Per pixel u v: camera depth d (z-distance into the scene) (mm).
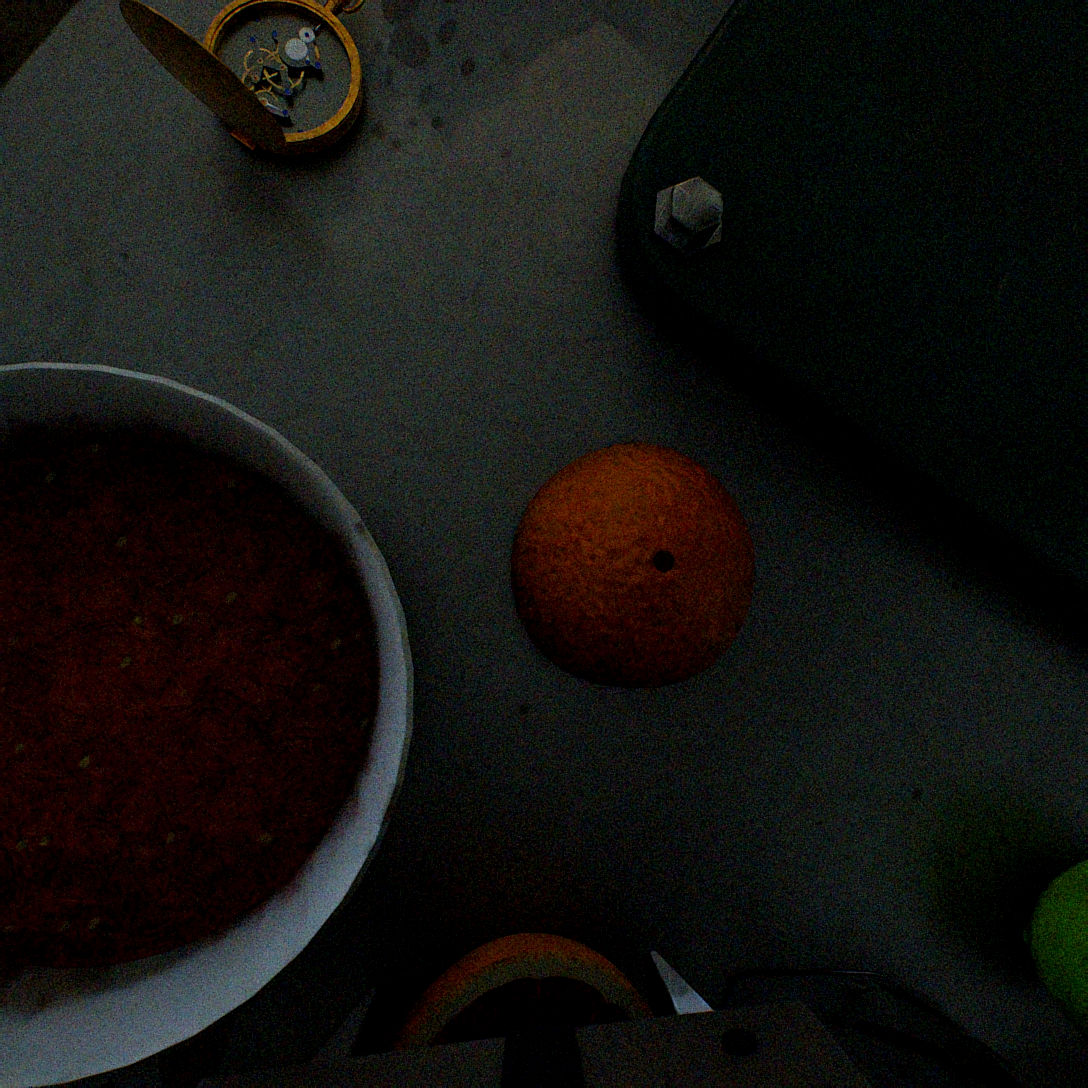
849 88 229
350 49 223
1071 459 229
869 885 234
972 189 231
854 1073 128
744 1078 129
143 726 184
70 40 223
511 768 223
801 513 241
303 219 228
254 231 226
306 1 223
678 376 239
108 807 182
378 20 235
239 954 170
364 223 230
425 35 237
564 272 237
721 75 224
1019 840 241
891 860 236
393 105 234
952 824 239
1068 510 228
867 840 235
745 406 241
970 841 239
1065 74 238
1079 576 226
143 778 184
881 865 235
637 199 219
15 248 217
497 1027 184
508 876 221
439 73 236
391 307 229
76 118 222
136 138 223
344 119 222
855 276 225
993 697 244
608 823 226
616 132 242
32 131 220
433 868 219
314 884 173
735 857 230
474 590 226
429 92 235
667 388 238
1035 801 243
